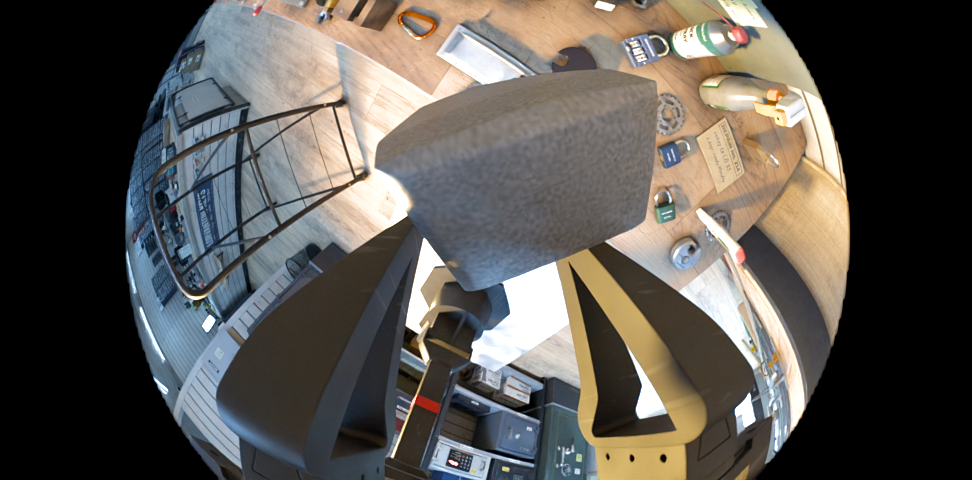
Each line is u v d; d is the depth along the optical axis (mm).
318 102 1266
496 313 581
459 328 477
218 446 438
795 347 157
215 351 912
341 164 1471
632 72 302
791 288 225
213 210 1512
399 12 311
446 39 327
